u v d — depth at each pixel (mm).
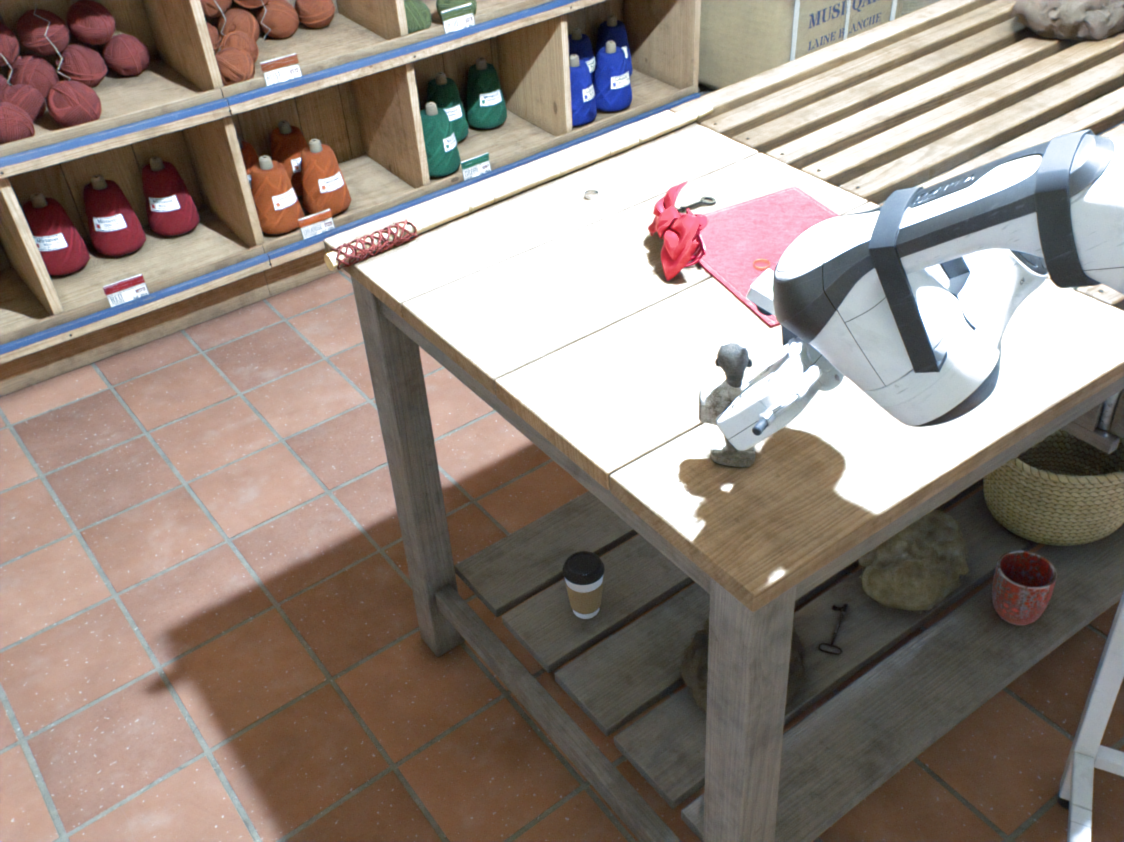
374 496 2359
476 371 1308
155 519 2340
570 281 1435
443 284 1446
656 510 1097
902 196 792
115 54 2712
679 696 1705
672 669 1744
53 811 1833
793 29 3342
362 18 2970
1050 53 1936
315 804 1805
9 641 2110
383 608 2113
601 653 1774
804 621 1806
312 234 2925
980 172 750
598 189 1627
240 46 2749
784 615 1103
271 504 2355
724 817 1297
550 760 1841
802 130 1760
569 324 1359
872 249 777
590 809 1770
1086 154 687
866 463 1136
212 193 2987
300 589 2163
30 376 2716
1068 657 1960
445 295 1424
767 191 1594
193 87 2711
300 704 1955
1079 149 694
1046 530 1865
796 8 3303
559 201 1605
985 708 1886
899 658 1743
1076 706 1885
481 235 1539
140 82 2742
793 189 1586
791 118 1774
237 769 1864
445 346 1353
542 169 1636
